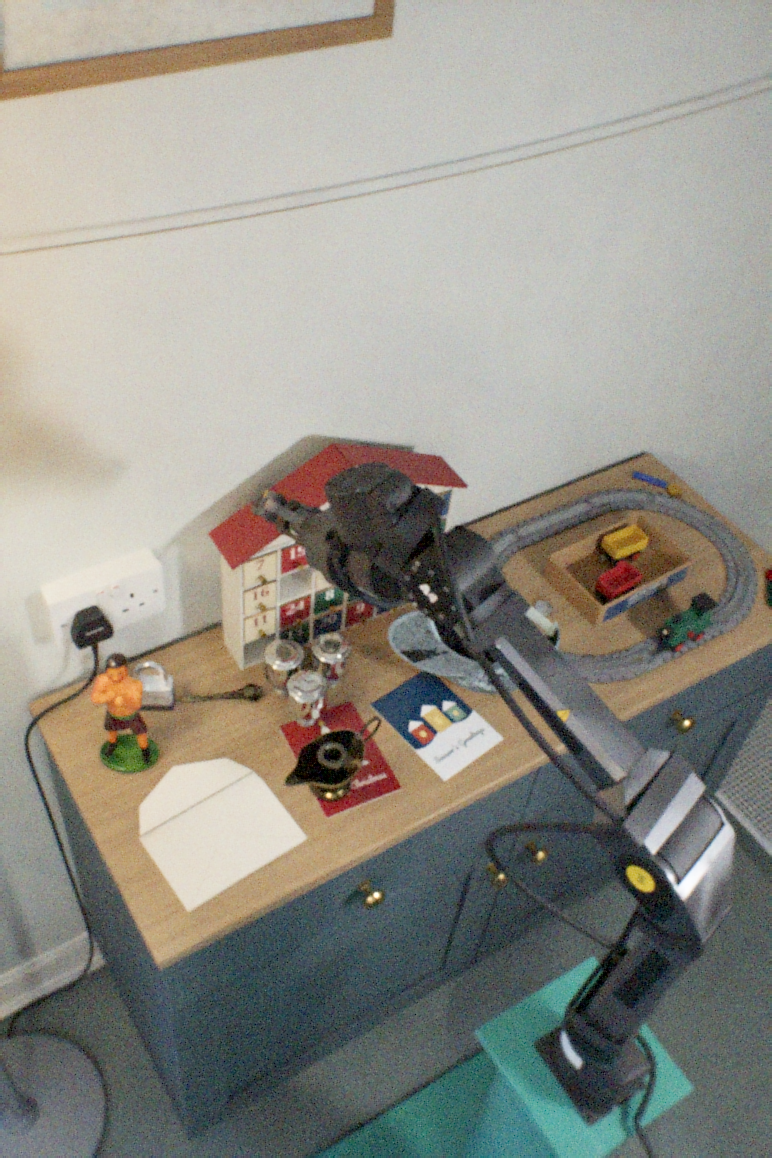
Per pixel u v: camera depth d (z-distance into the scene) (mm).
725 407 1920
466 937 1742
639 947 912
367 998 1694
